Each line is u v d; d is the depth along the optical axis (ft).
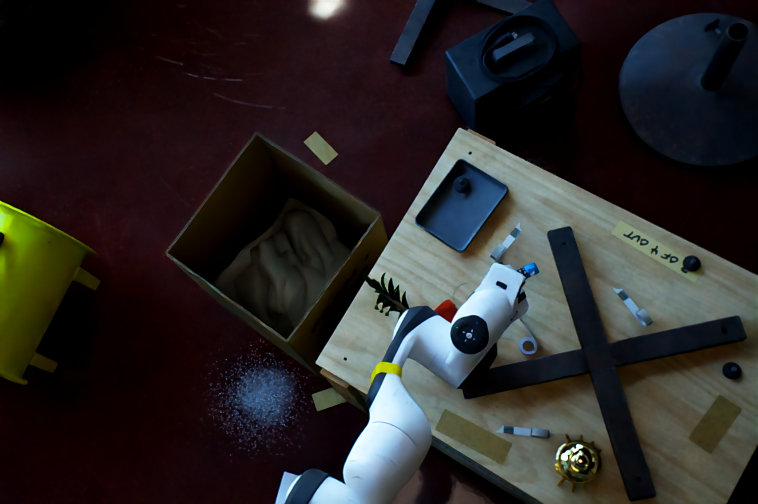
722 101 9.484
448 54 9.259
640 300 7.421
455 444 7.375
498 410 7.387
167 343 10.009
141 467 9.725
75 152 10.753
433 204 7.869
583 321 7.371
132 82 10.857
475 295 6.665
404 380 7.560
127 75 10.891
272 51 10.664
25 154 10.850
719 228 9.384
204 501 9.534
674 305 7.372
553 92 9.861
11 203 10.723
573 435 7.253
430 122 10.145
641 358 7.235
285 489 8.090
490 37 9.150
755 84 9.505
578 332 7.359
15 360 9.277
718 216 9.414
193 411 9.781
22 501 9.842
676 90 9.603
